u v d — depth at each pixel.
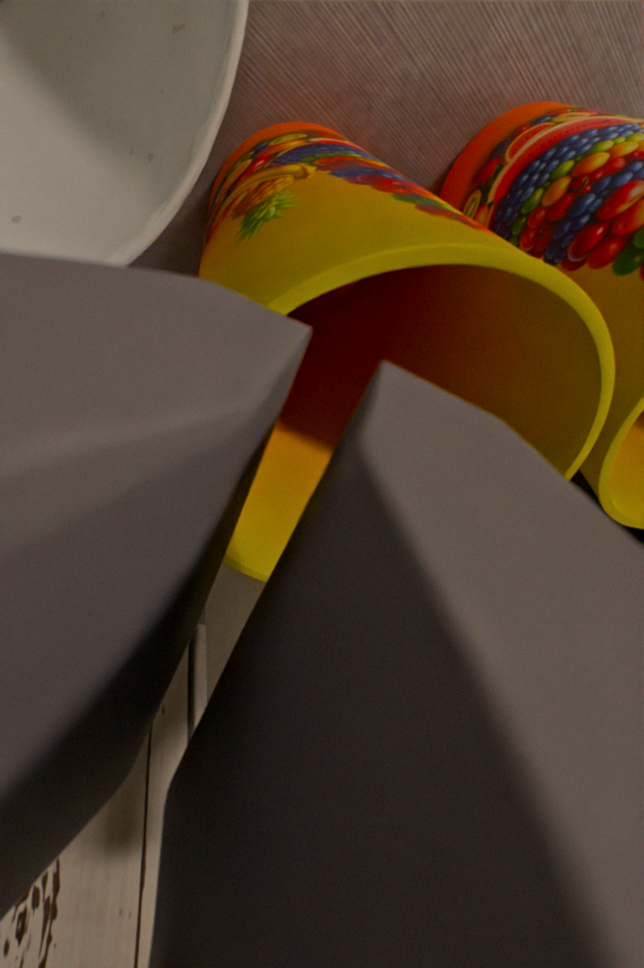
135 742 0.057
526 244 0.122
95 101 0.125
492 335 0.115
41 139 0.129
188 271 0.176
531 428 0.106
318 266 0.061
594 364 0.079
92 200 0.125
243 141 0.150
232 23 0.082
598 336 0.073
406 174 0.167
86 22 0.118
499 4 0.139
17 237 0.126
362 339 0.171
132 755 0.061
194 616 0.060
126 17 0.115
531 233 0.121
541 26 0.144
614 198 0.103
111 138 0.125
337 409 0.154
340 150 0.111
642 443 0.142
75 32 0.119
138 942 0.231
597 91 0.160
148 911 0.241
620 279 0.094
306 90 0.144
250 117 0.146
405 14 0.136
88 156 0.128
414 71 0.146
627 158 0.108
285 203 0.085
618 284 0.095
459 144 0.163
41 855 0.053
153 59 0.116
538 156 0.130
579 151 0.120
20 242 0.126
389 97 0.150
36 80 0.124
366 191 0.080
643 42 0.152
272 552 0.108
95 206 0.125
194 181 0.098
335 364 0.169
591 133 0.123
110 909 0.231
